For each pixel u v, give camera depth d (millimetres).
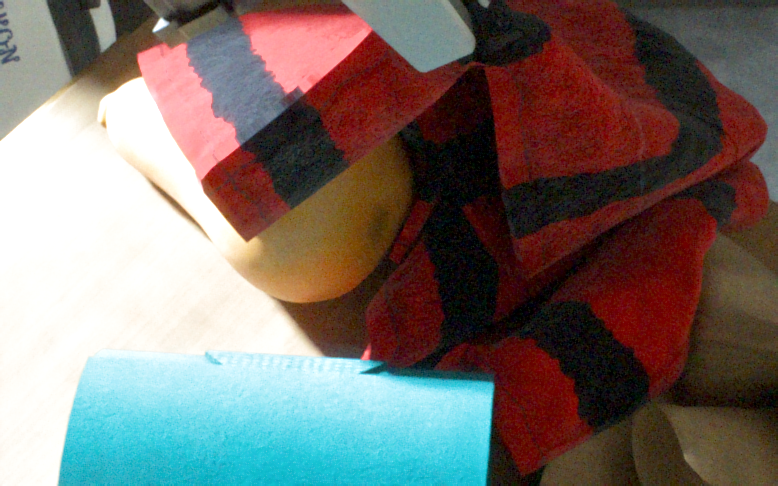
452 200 607
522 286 601
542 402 546
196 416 501
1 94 875
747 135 602
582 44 639
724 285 574
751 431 552
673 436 559
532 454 553
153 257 634
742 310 571
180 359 526
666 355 559
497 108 530
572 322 554
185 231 642
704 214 581
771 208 662
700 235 574
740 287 577
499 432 580
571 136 541
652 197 584
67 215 643
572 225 578
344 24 598
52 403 597
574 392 548
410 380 515
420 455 495
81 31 903
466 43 499
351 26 591
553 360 548
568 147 545
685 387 588
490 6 506
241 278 631
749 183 622
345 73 515
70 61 898
